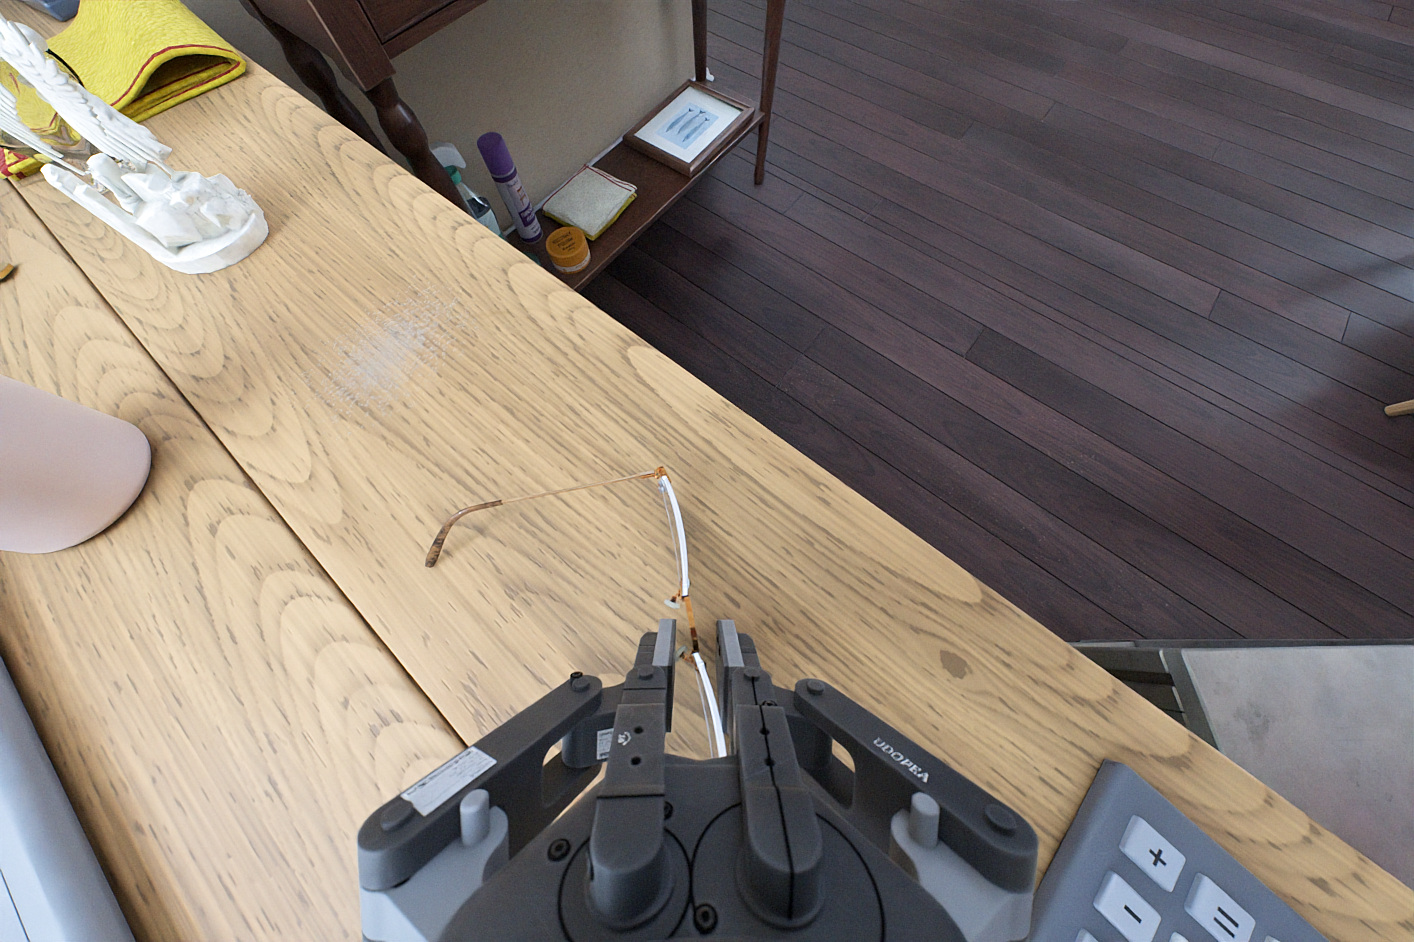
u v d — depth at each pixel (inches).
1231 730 10.98
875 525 7.71
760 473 8.14
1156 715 6.51
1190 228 48.59
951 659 6.89
